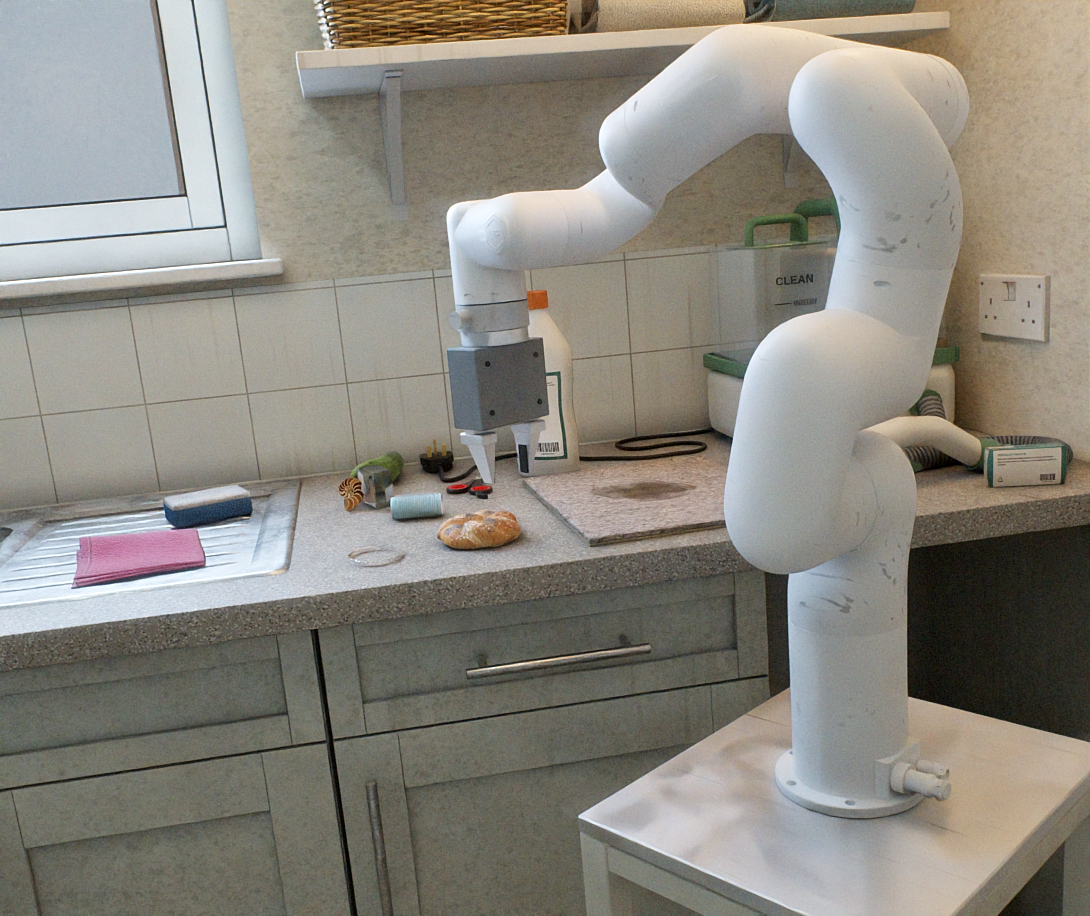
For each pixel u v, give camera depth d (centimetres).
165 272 158.3
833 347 75.0
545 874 127.7
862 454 84.2
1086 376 135.7
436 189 165.4
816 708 89.9
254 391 166.7
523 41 138.0
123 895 119.7
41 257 169.1
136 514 154.8
